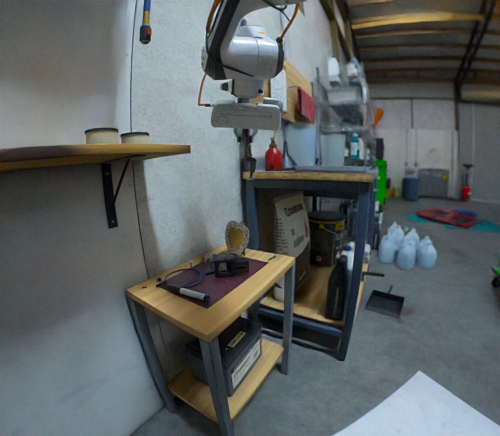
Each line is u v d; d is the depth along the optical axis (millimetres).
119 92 523
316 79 1891
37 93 345
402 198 6362
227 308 520
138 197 631
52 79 365
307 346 1110
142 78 575
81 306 489
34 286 385
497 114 4977
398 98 6801
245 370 735
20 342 342
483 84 5008
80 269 489
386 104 7123
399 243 2286
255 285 627
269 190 1343
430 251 1799
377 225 2350
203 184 869
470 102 5408
